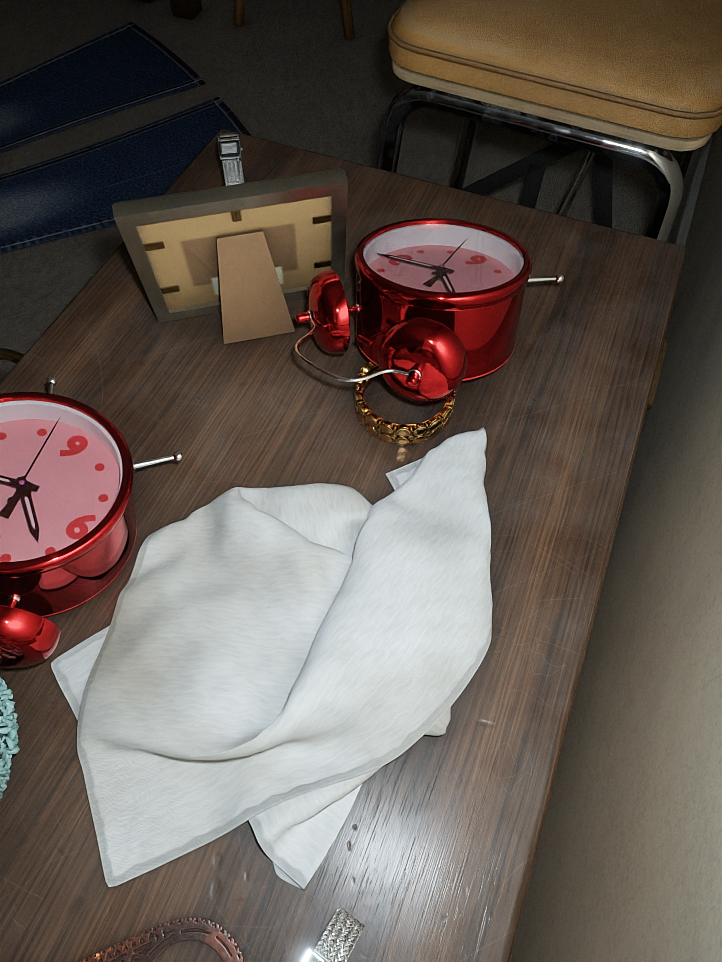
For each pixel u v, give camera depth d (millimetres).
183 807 361
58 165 1535
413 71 636
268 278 496
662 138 584
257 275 493
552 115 608
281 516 433
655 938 390
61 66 1741
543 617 415
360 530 420
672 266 570
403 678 367
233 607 406
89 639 407
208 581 423
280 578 408
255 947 331
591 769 643
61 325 539
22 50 1785
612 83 568
